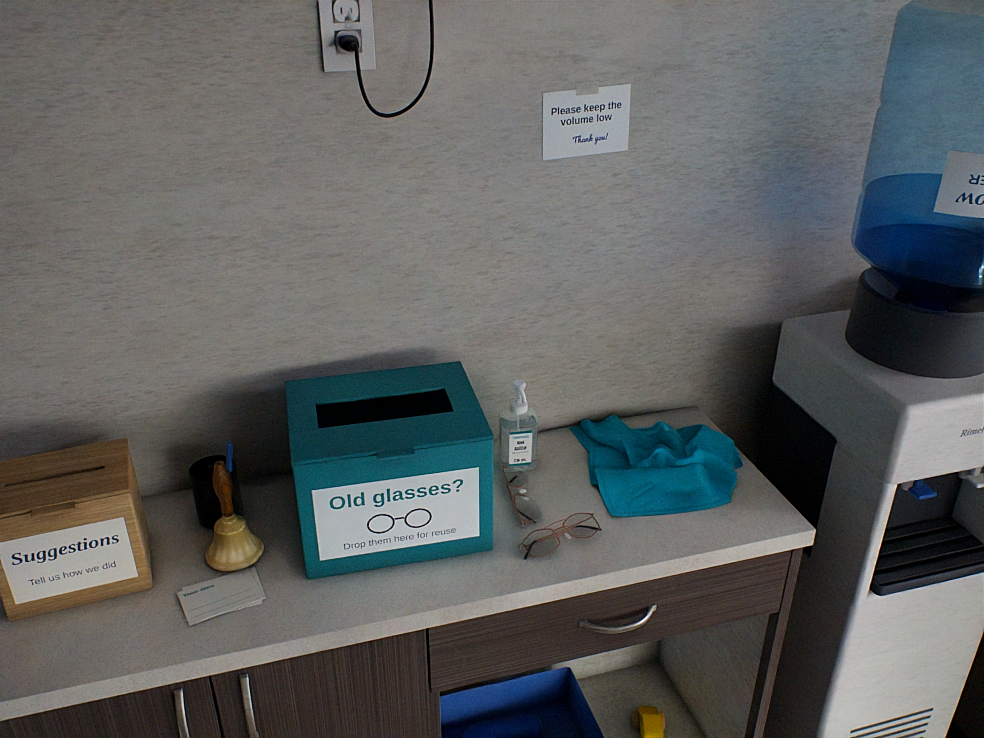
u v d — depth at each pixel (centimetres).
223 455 136.0
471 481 123.6
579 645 134.4
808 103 143.9
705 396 166.6
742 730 162.6
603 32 128.8
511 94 129.1
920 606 150.3
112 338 128.9
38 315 124.3
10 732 111.3
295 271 132.1
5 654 113.1
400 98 124.8
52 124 113.7
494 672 131.7
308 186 126.8
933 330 132.1
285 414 142.8
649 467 145.4
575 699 180.1
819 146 148.3
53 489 115.2
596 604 131.3
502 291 143.7
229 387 137.8
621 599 132.3
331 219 130.0
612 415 159.6
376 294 137.6
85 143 115.9
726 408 169.5
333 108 122.8
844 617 148.0
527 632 129.8
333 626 117.3
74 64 111.3
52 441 133.5
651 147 139.5
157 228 123.5
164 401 135.7
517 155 133.7
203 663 112.8
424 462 120.3
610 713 183.3
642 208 144.1
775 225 153.1
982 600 154.8
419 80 124.4
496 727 175.0
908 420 128.2
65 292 123.9
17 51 108.9
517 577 125.6
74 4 108.3
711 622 140.8
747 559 136.3
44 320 124.9
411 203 132.4
